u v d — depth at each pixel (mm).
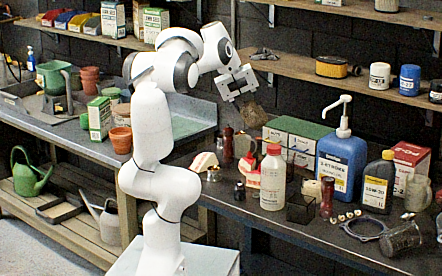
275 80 2823
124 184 1787
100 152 2787
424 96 2156
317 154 2279
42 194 3726
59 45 3894
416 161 2220
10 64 4250
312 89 2700
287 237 2146
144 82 1673
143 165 1720
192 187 1729
